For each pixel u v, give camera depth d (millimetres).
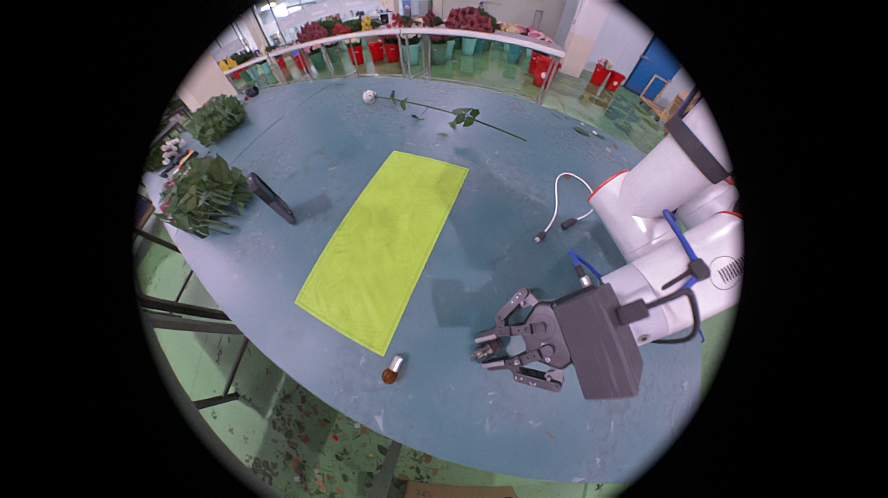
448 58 3055
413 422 211
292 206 366
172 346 771
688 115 85
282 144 482
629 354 71
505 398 224
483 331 266
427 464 666
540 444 189
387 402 222
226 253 315
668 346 230
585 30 2202
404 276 301
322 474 596
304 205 366
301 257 314
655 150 128
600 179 414
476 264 311
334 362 242
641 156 497
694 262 75
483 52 3540
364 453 679
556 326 174
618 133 2024
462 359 250
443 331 267
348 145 451
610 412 197
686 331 237
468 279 300
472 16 1089
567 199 376
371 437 722
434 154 426
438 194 371
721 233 66
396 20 1290
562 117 554
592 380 77
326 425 728
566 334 96
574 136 499
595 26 2046
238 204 354
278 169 426
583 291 157
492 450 190
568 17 4125
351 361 245
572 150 461
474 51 3450
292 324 263
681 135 93
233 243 327
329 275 300
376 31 1378
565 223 332
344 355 248
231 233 338
